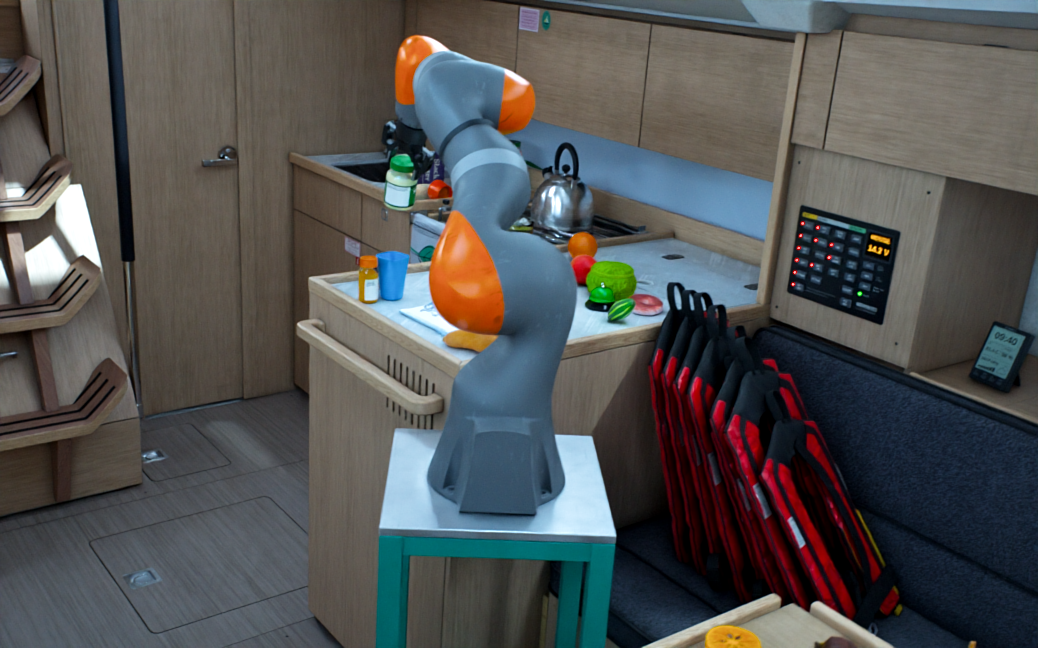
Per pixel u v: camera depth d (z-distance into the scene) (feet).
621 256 9.748
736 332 7.834
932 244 7.303
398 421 7.595
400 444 6.724
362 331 7.818
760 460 6.837
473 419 5.986
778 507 6.666
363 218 11.805
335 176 12.061
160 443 12.317
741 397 6.908
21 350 10.702
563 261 5.883
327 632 9.217
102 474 11.063
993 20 6.634
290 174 12.999
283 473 11.815
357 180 11.702
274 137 12.739
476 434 5.811
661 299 8.618
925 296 7.449
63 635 9.007
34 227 11.092
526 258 5.760
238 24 12.070
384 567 5.862
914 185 7.338
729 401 6.953
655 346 7.397
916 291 7.445
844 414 7.775
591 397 7.629
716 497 7.096
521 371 5.946
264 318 13.384
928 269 7.368
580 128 10.968
